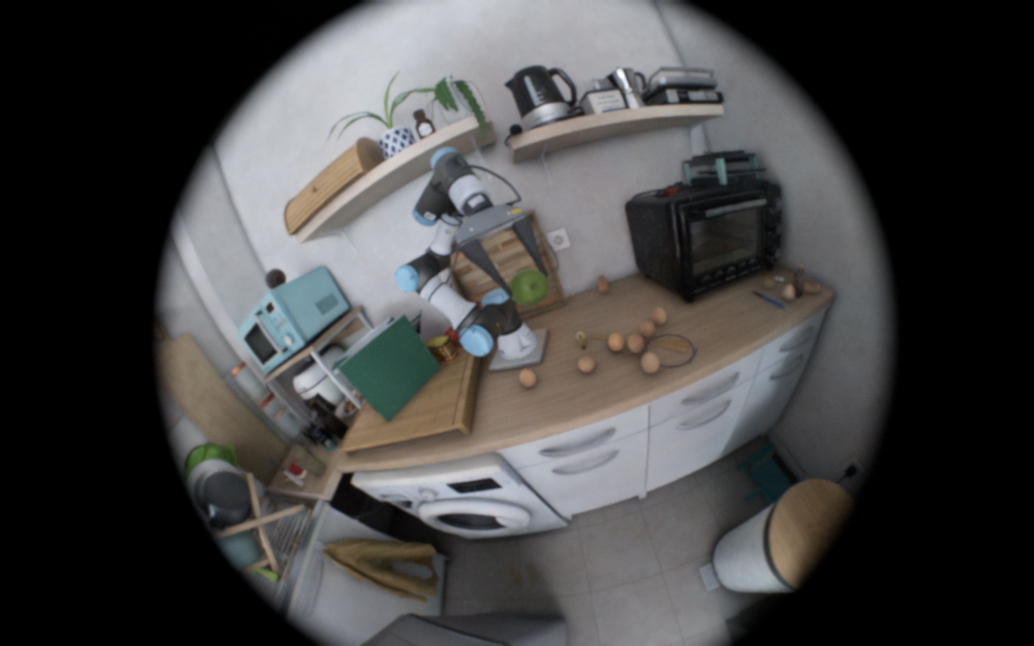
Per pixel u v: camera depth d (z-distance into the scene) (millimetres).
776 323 424
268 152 500
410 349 686
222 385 529
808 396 547
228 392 551
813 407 520
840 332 373
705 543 623
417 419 589
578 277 973
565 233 867
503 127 650
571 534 919
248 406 656
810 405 537
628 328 673
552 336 792
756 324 459
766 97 283
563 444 557
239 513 252
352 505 1013
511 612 643
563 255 921
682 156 701
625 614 514
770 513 314
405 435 548
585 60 504
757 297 529
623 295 846
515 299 367
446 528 775
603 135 635
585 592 654
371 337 682
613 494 800
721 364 445
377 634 237
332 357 872
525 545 934
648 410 531
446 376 724
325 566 383
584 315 830
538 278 348
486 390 679
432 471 565
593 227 866
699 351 487
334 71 399
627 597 575
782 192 442
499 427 541
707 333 520
